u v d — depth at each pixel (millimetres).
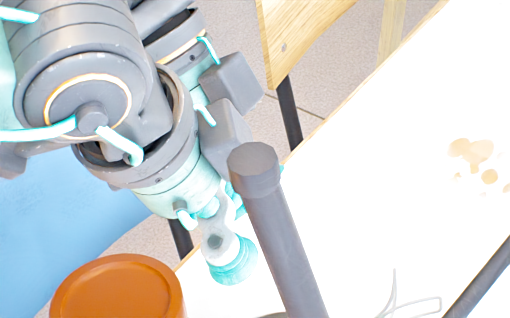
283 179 1238
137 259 980
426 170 1225
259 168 583
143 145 694
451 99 1292
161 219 2283
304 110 2449
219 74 882
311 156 1256
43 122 655
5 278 1261
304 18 1545
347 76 2502
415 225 1176
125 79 650
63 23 642
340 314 1112
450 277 1128
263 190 587
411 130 1266
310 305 640
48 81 637
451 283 1123
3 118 657
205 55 901
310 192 1221
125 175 706
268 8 1462
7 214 1234
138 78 655
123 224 1380
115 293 963
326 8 1582
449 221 1175
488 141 1242
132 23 671
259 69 2547
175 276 963
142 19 881
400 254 1153
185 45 888
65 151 1267
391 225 1180
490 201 1187
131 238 2258
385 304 1115
